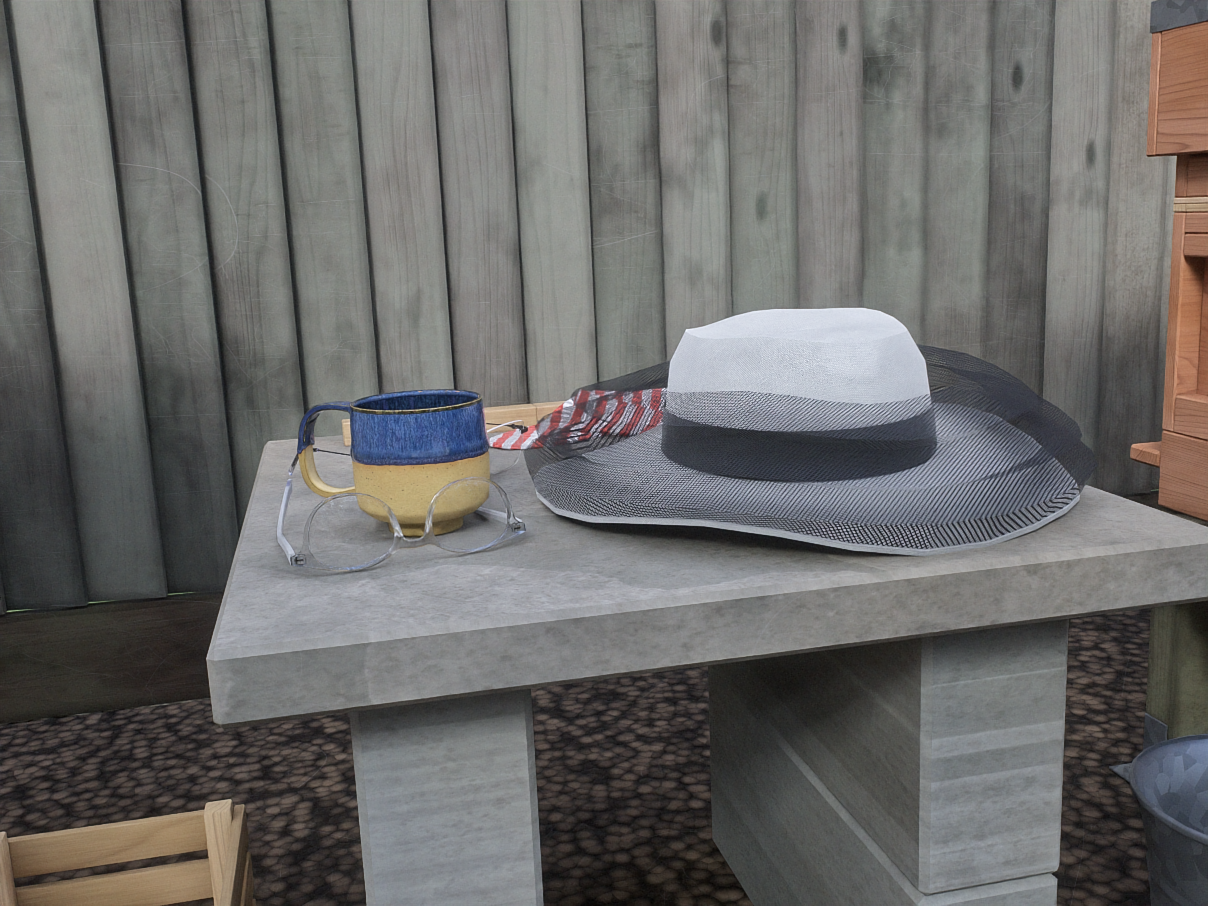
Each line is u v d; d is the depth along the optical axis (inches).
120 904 40.05
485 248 63.07
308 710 22.42
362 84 60.37
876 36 65.96
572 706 61.05
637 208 64.43
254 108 59.07
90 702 62.68
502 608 23.56
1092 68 69.01
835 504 25.39
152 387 60.79
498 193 62.56
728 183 65.20
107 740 59.36
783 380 28.66
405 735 25.44
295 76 59.50
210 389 61.08
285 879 46.11
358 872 46.38
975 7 66.65
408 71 60.45
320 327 62.05
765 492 25.83
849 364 28.74
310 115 59.92
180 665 63.40
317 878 46.09
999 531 26.15
